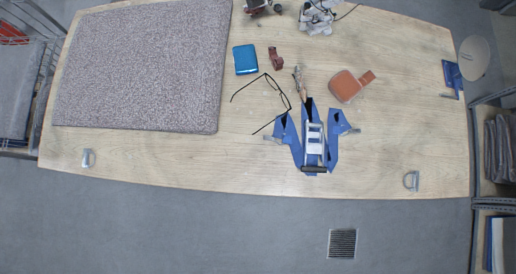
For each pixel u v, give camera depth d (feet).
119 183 5.493
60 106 2.718
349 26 2.937
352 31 2.926
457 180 2.644
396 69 2.854
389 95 2.801
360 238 5.316
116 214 5.382
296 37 2.904
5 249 5.154
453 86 2.792
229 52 2.872
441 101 2.798
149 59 2.800
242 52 2.797
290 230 5.356
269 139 2.701
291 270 5.220
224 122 2.748
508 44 6.174
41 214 5.329
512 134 4.363
